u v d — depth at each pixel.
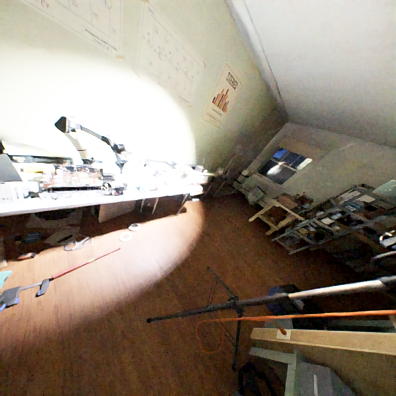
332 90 1.366
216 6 0.886
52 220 1.136
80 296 0.847
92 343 0.714
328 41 0.916
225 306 0.699
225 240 1.853
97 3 0.645
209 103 1.434
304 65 1.210
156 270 1.159
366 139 2.104
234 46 1.138
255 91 1.680
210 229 1.933
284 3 0.813
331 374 0.572
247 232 2.247
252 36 1.130
